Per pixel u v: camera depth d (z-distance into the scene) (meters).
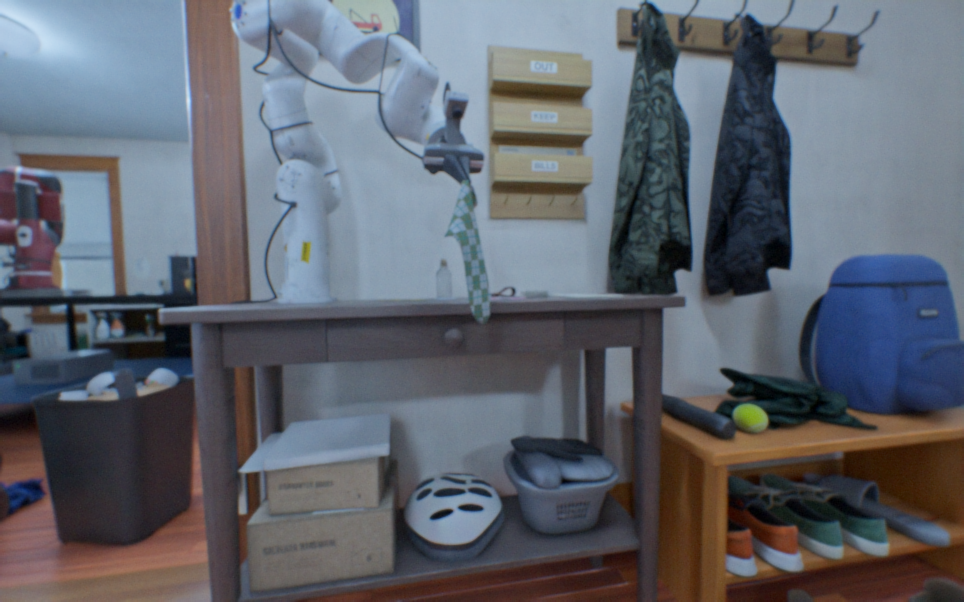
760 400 0.955
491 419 1.015
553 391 1.042
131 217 3.743
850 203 1.183
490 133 0.958
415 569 0.704
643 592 0.760
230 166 0.865
